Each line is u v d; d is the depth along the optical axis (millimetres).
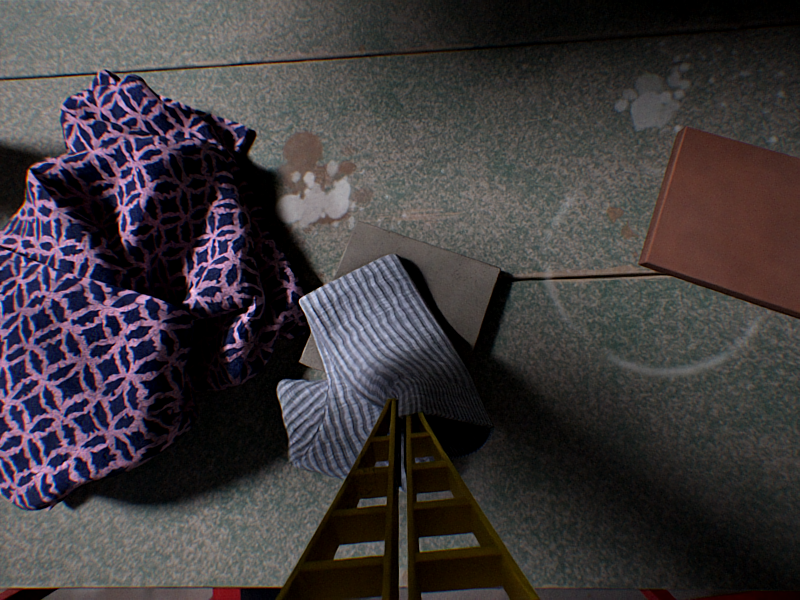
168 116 251
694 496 215
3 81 299
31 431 189
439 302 235
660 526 214
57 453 188
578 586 210
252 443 235
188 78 290
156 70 296
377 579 96
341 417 211
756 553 208
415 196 261
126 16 305
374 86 279
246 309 225
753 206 235
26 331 195
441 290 237
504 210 255
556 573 212
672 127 259
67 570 227
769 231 232
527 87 272
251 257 227
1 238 230
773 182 238
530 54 277
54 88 295
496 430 228
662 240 235
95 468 185
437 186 261
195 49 295
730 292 229
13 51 304
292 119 278
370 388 182
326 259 256
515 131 266
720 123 258
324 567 94
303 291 241
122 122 250
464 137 267
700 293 237
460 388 177
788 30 268
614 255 245
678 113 261
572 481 220
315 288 255
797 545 208
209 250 232
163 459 236
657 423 224
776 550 208
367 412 213
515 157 262
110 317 197
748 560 208
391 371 175
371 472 121
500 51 279
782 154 241
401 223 257
